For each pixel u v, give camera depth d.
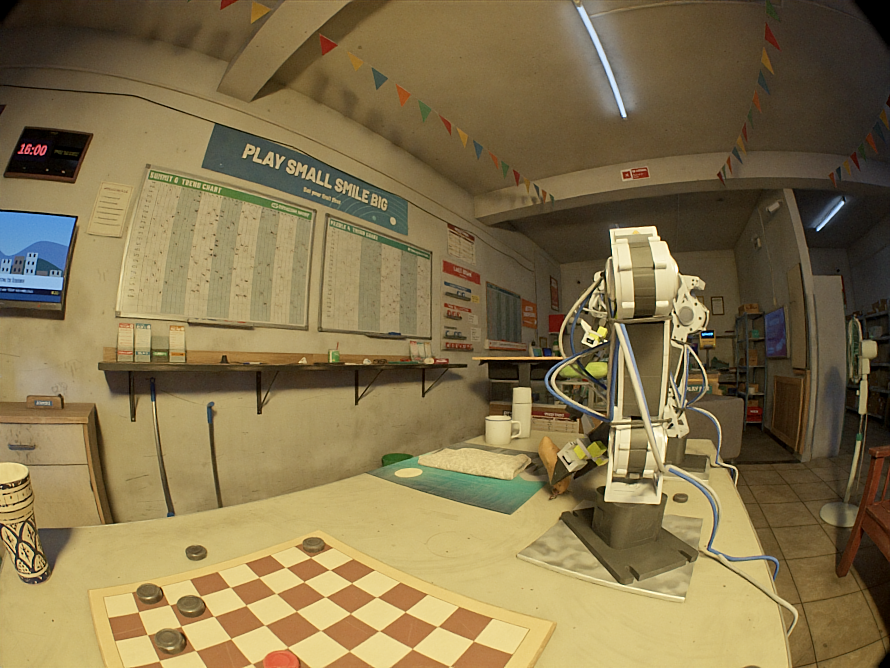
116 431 1.115
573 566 0.342
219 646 0.172
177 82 1.172
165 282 1.345
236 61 1.204
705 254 4.713
